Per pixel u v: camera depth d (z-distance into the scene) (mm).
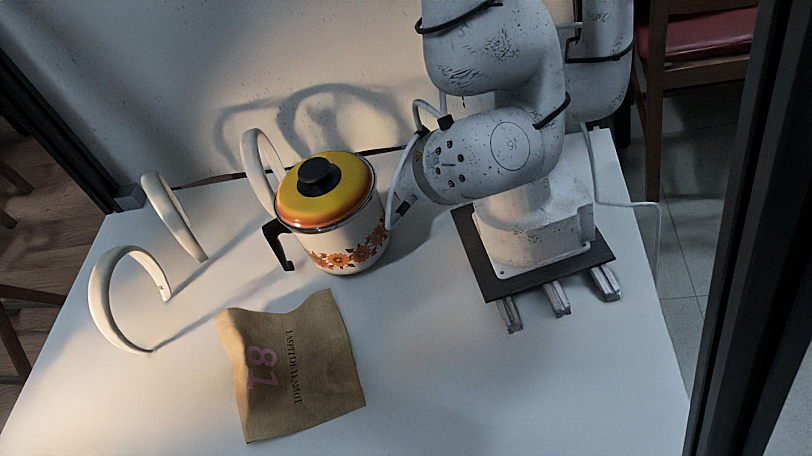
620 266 818
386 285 901
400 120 1057
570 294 810
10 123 2932
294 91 1024
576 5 836
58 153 1081
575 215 765
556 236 786
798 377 1348
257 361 824
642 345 739
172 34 951
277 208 867
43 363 980
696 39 1464
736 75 1467
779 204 253
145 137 1105
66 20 937
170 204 943
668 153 1860
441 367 790
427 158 576
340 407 787
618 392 709
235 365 846
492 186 532
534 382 744
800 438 1270
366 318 871
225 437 806
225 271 1008
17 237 2465
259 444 786
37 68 1015
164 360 919
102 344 974
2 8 935
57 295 1838
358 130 1083
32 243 2412
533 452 690
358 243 868
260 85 1013
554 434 697
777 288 310
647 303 773
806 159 235
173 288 1014
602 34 588
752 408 402
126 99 1045
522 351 774
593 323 774
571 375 737
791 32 207
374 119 1060
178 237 959
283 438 783
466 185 542
